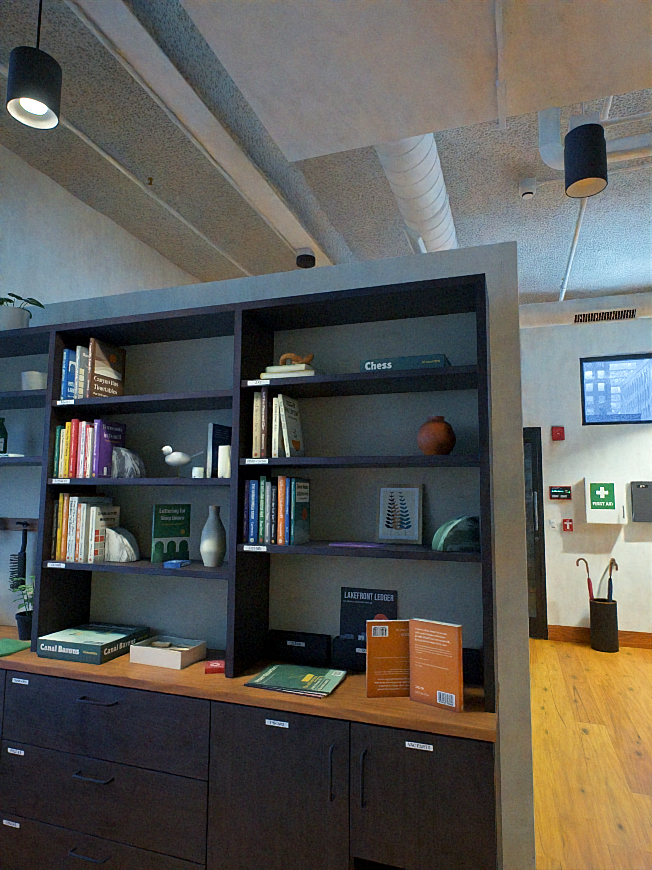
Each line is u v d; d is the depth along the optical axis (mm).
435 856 1481
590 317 4503
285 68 1798
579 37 1667
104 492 2452
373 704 1636
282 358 2021
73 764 1889
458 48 1712
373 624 1712
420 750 1521
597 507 5444
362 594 2017
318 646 2005
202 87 2513
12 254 3345
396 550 1728
